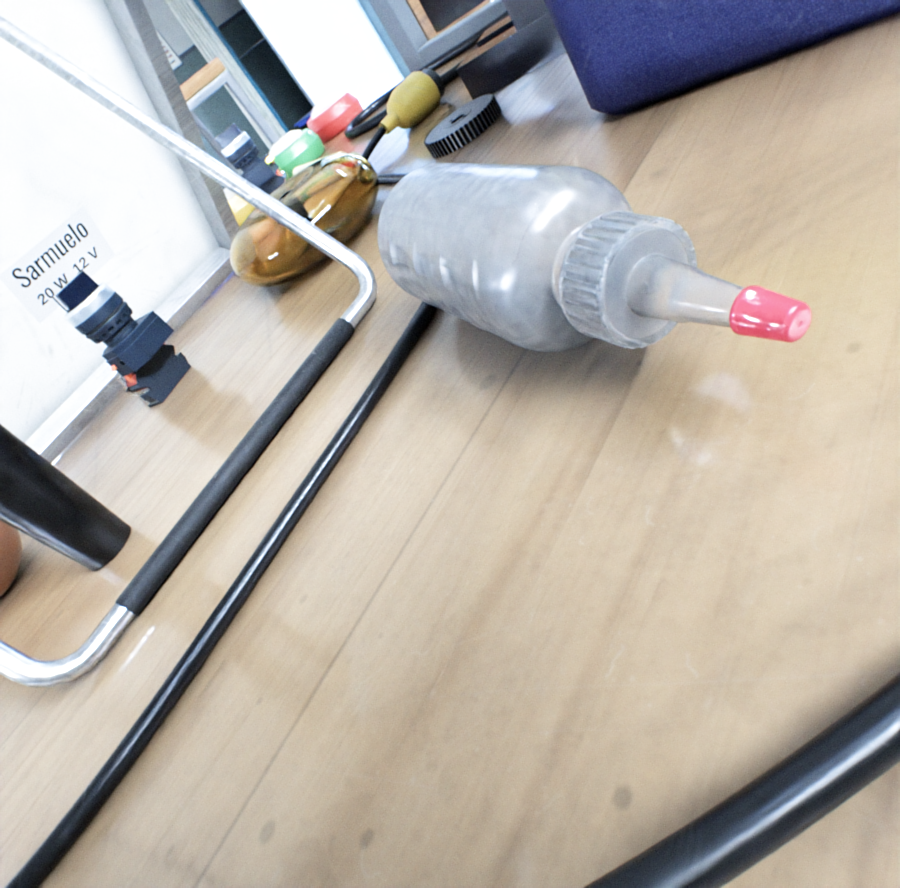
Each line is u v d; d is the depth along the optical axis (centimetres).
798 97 19.8
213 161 27.2
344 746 12.5
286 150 65.0
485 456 16.3
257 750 13.8
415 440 18.7
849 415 11.2
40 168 35.7
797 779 7.3
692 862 7.1
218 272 49.3
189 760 14.8
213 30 467.3
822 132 17.7
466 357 20.3
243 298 42.7
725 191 18.5
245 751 13.9
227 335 38.5
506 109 38.2
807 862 7.5
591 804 9.3
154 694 17.4
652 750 9.3
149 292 45.9
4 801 17.9
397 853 10.4
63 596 25.6
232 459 23.0
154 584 20.9
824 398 11.8
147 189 42.6
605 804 9.2
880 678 8.3
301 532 18.7
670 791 8.8
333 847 11.1
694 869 7.0
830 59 20.3
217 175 27.2
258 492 22.0
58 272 38.9
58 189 37.1
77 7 34.3
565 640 11.4
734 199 17.9
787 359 12.9
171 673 16.5
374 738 12.3
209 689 16.1
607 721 10.0
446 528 15.3
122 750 15.5
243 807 12.9
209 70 168.1
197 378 35.9
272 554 18.4
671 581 11.0
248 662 16.0
